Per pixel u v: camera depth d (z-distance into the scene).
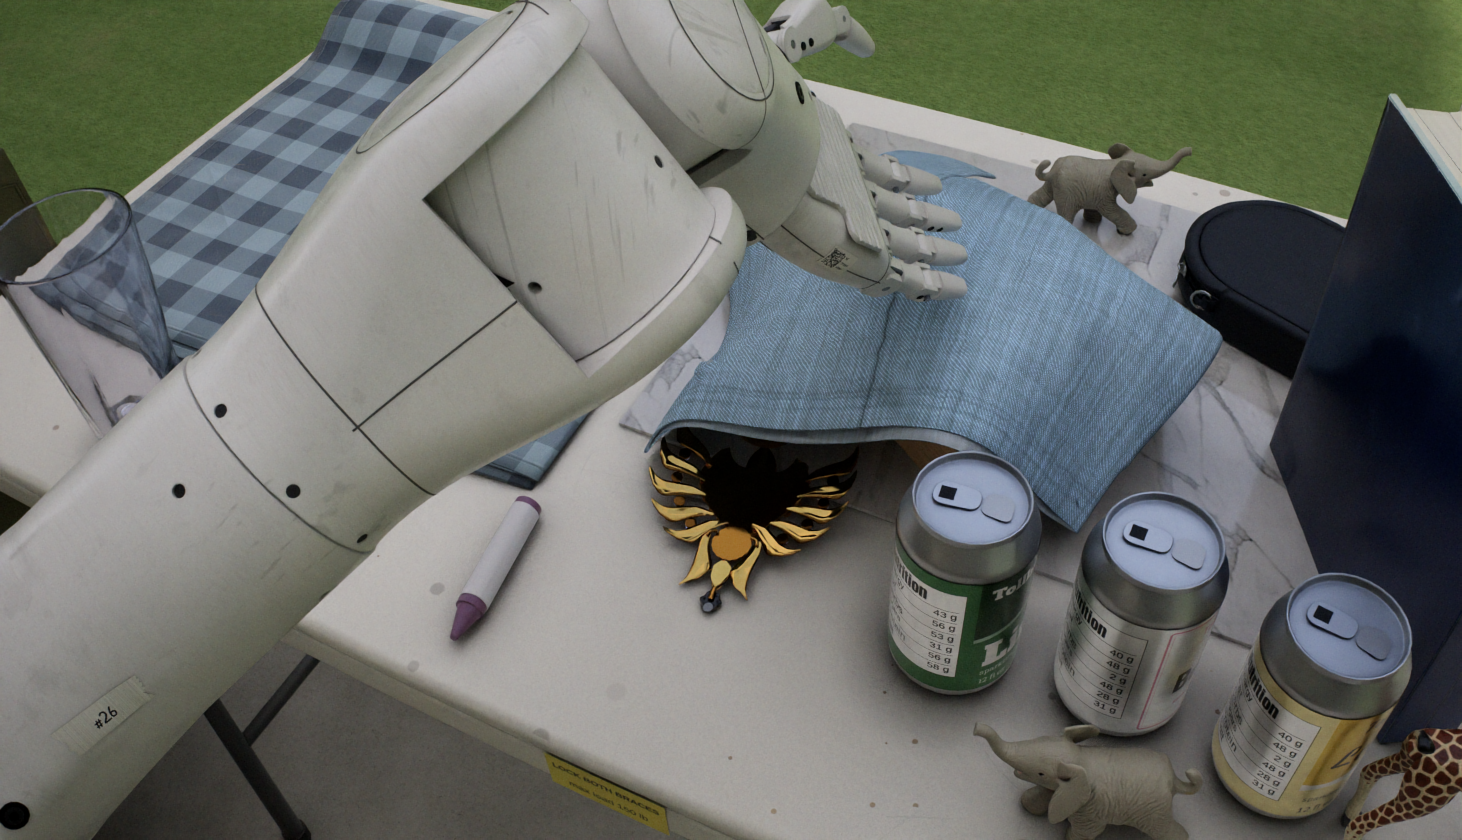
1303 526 0.689
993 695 0.630
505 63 0.321
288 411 0.333
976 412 0.616
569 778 0.638
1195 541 0.543
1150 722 0.589
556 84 0.335
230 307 0.847
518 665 0.652
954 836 0.578
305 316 0.332
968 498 0.563
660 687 0.640
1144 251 0.865
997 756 0.606
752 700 0.633
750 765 0.608
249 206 0.932
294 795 1.409
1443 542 0.533
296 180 0.954
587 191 0.341
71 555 0.329
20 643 0.325
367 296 0.328
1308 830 0.569
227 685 0.364
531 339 0.344
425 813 1.392
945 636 0.584
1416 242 0.547
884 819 0.585
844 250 0.520
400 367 0.337
